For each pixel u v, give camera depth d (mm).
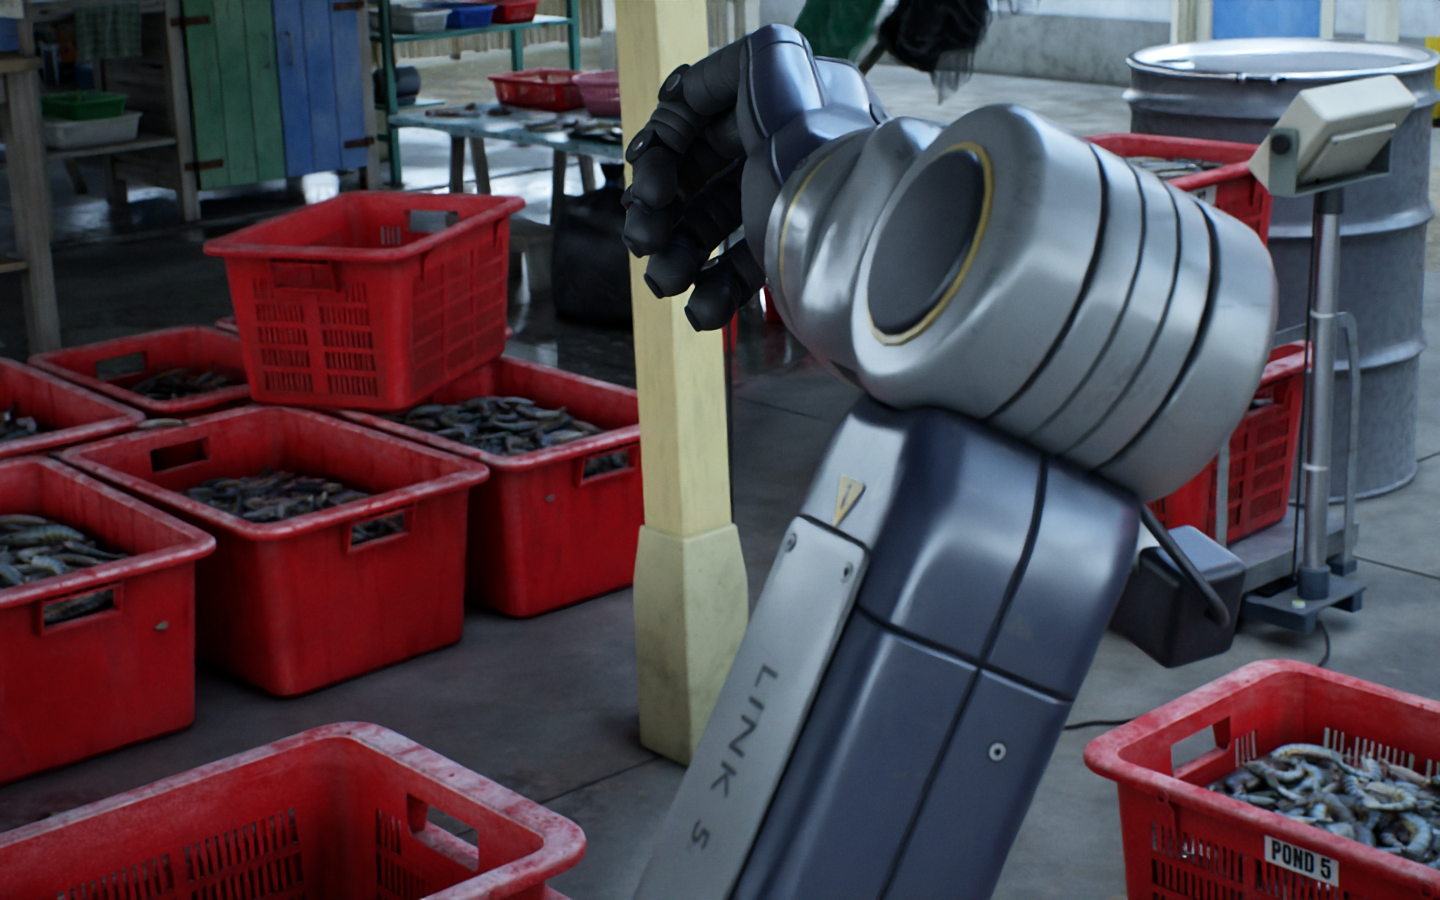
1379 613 3945
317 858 2346
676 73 647
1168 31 10652
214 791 2254
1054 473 445
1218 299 440
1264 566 3853
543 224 6888
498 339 4579
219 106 8089
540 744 3509
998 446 440
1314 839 2411
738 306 670
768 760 439
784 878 431
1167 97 4464
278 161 8293
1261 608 3816
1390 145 3695
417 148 9672
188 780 2236
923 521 430
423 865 2259
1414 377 4626
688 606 3329
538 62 12733
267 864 2312
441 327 4310
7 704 3375
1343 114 3499
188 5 7935
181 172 8057
